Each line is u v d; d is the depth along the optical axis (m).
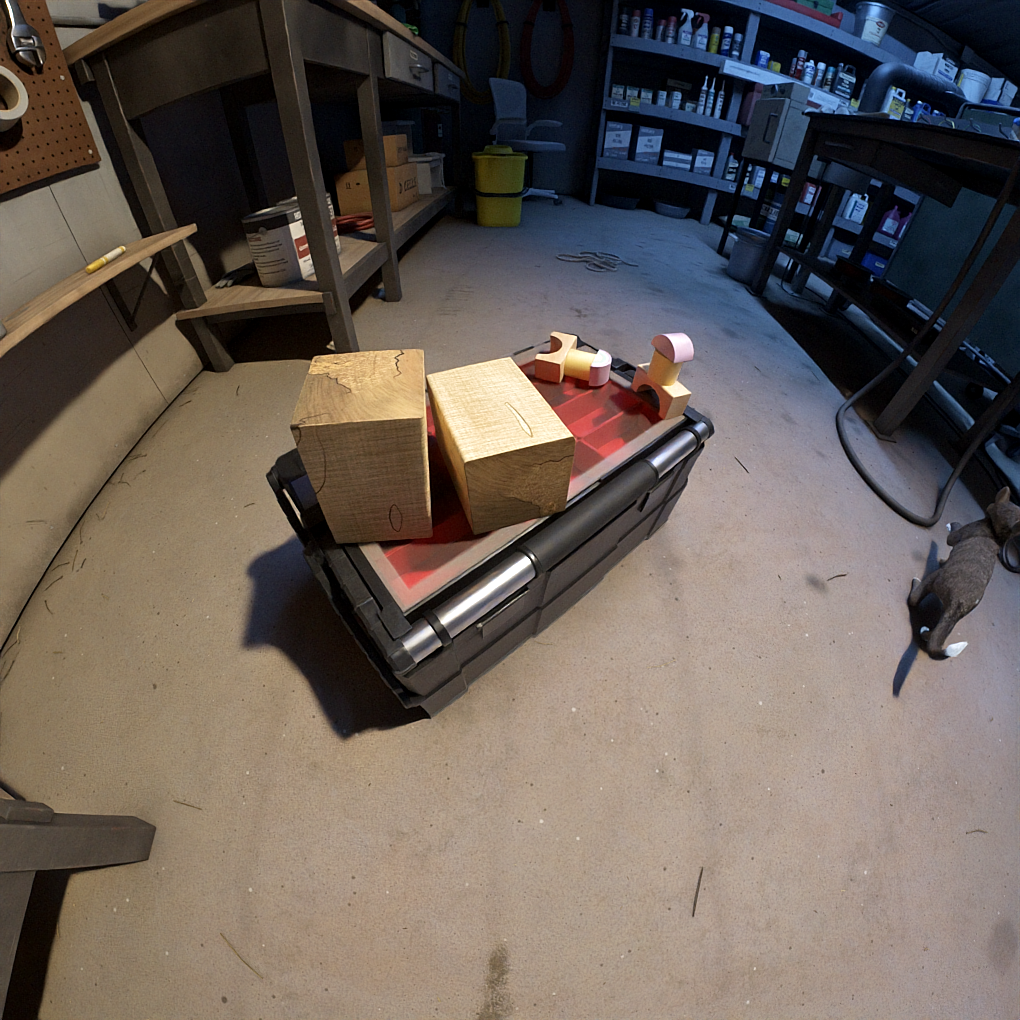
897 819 0.344
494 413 0.339
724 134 2.105
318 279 0.798
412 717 0.477
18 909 0.143
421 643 0.309
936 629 0.441
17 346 0.442
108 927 0.242
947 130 0.449
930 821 0.329
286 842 0.362
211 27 0.349
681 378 1.001
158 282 0.769
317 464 0.276
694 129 2.416
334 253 0.773
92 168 0.473
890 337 1.518
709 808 0.398
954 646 0.370
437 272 1.484
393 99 1.283
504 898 0.342
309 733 0.453
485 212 1.981
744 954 0.276
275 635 0.536
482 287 1.366
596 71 2.184
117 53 0.332
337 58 0.547
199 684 0.476
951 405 1.121
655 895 0.337
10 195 0.333
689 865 0.356
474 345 1.068
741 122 1.979
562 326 1.162
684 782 0.422
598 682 0.511
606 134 2.273
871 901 0.283
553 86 2.230
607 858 0.369
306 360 1.030
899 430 0.943
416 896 0.339
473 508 0.343
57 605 0.522
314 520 0.372
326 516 0.324
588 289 1.391
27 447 0.500
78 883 0.264
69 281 0.465
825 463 0.813
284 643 0.530
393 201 1.436
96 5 0.282
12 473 0.472
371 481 0.300
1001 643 0.490
